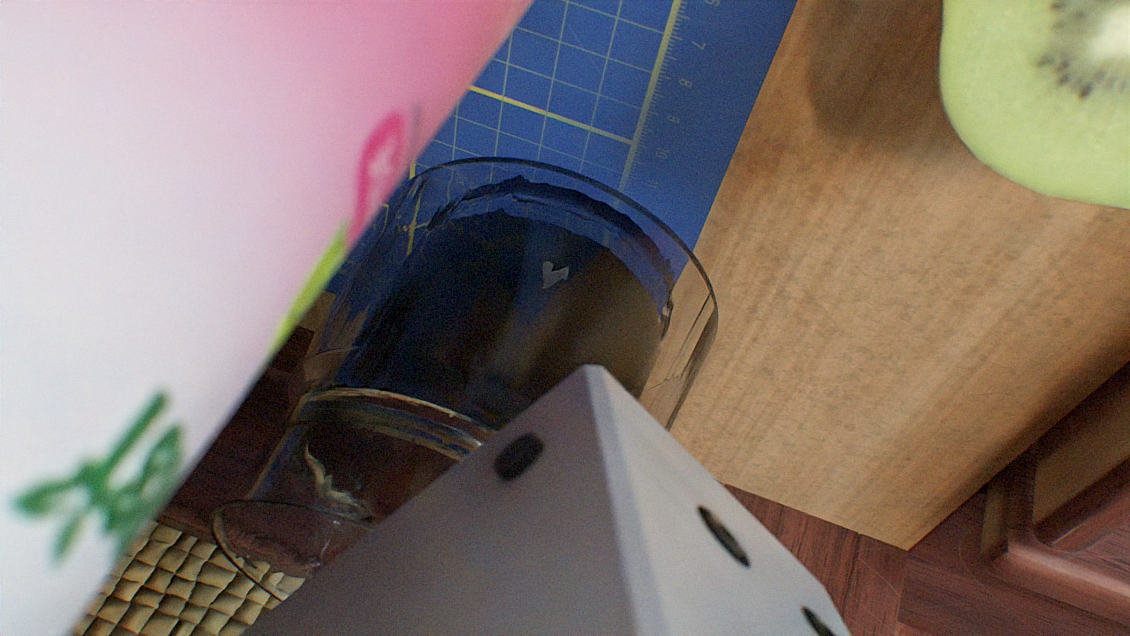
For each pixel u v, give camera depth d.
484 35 0.086
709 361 0.267
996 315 0.220
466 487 0.114
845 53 0.182
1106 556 0.245
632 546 0.077
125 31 0.051
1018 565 0.244
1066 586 0.244
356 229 0.076
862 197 0.206
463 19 0.079
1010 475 0.259
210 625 0.250
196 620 0.251
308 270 0.068
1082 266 0.201
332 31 0.063
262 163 0.059
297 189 0.062
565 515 0.089
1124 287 0.202
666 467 0.106
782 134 0.201
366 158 0.070
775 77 0.191
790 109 0.195
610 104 0.205
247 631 0.127
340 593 0.114
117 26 0.051
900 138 0.192
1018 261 0.206
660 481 0.099
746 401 0.275
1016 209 0.196
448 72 0.080
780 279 0.233
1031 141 0.133
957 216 0.202
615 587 0.073
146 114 0.051
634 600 0.070
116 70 0.050
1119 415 0.212
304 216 0.064
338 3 0.064
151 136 0.052
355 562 0.119
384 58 0.069
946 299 0.221
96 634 0.245
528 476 0.103
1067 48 0.128
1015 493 0.254
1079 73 0.128
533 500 0.097
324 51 0.063
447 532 0.106
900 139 0.192
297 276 0.066
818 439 0.278
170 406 0.056
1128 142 0.131
